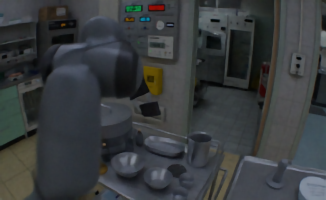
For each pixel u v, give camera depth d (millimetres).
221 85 5422
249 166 871
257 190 715
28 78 2441
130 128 1133
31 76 2502
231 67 5746
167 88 2613
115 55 362
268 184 734
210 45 5838
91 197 1759
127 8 2477
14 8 2346
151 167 986
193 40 2286
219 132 3133
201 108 4011
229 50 5327
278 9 1844
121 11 2607
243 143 2816
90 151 281
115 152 1069
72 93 269
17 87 2311
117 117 1071
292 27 1708
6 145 2249
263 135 2170
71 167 256
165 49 2391
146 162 1022
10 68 2584
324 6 3821
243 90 5235
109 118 1052
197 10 2206
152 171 907
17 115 2349
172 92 2596
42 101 269
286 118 1998
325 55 4284
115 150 1065
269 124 2104
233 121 3497
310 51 1679
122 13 2537
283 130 2047
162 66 2557
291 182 729
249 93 5019
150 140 1191
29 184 1727
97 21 412
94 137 290
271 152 2180
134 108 2893
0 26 2038
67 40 3209
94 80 304
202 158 974
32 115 2841
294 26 1694
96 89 305
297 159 2340
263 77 3066
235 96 4755
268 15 4825
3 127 2135
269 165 865
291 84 1881
